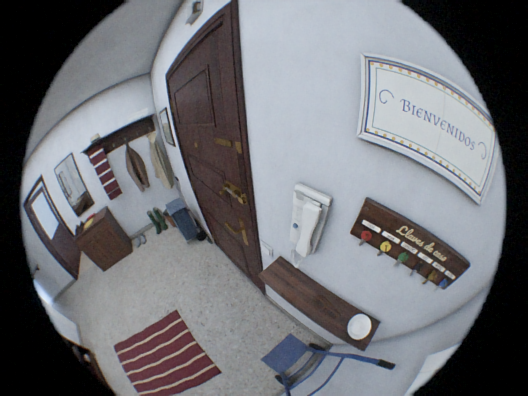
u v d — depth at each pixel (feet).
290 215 1.606
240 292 4.856
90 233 3.755
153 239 6.868
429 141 0.375
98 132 3.380
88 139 3.046
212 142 2.151
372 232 0.890
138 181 5.690
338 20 0.309
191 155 3.236
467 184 0.222
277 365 2.622
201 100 1.781
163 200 7.711
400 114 0.445
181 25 1.038
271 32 0.626
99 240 4.250
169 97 2.777
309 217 1.139
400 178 0.630
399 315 0.863
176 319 3.731
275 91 0.971
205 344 3.161
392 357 0.604
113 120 3.776
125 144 4.702
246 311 4.263
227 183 2.387
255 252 2.887
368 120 0.607
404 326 0.798
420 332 0.523
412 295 0.713
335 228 1.212
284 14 0.448
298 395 1.195
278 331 3.634
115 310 3.162
